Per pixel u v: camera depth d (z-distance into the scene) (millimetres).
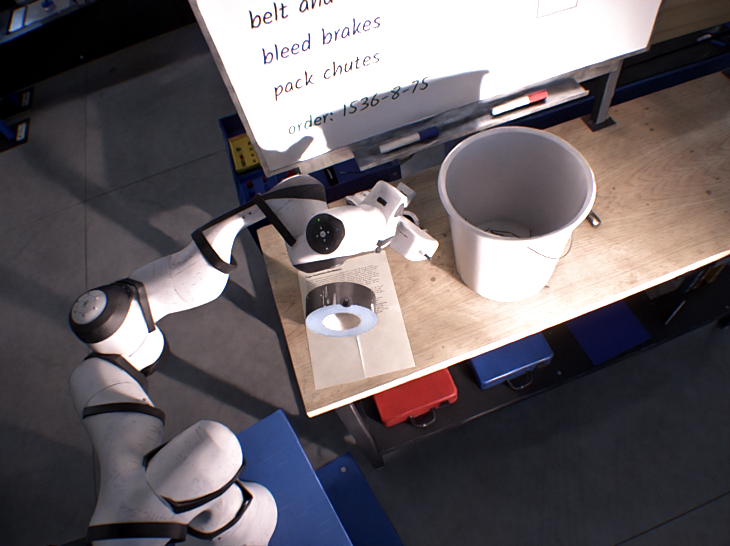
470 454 1788
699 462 1655
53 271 2510
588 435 1760
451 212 894
